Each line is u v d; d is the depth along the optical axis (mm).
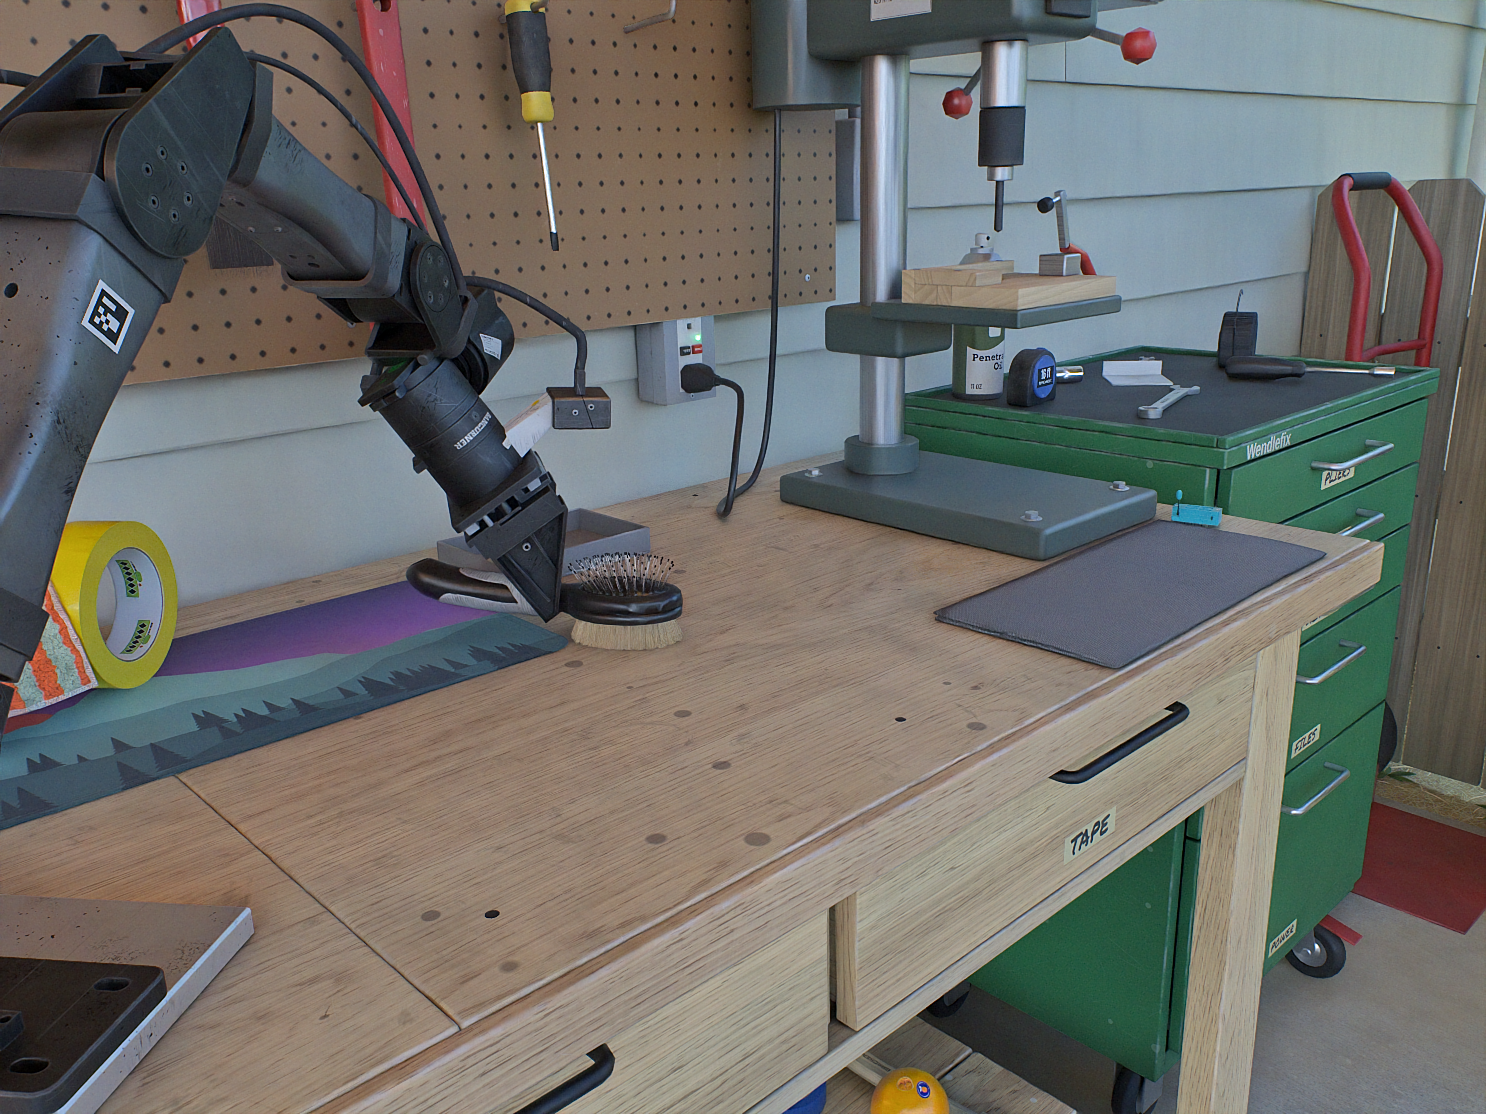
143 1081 473
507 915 573
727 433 1460
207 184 578
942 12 1067
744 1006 687
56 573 790
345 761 733
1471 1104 1673
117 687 827
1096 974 1560
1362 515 1570
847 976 764
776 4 1208
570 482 1313
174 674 871
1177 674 866
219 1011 512
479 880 603
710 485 1384
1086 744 794
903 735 747
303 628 957
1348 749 1736
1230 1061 1246
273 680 855
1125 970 1525
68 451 511
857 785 687
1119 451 1370
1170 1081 1725
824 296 1442
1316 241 2447
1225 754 1084
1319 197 2425
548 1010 513
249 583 1090
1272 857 1215
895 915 773
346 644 920
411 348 823
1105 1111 1673
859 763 713
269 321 999
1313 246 2453
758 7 1227
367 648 911
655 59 1210
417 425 836
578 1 1138
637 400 1361
